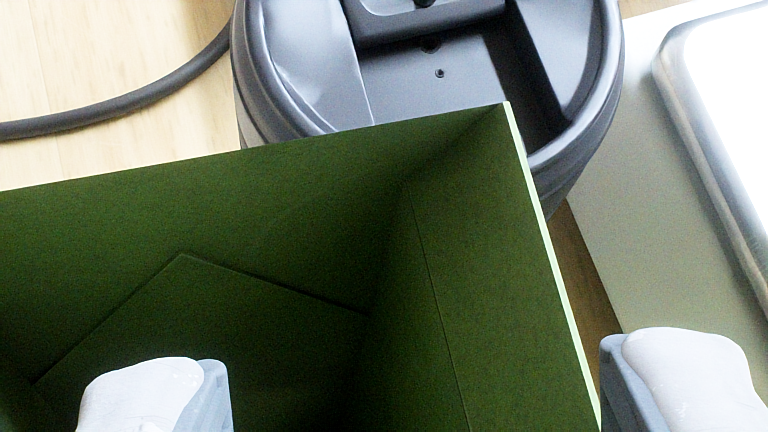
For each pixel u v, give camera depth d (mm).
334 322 249
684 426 94
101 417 104
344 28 242
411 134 164
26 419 226
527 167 157
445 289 171
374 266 220
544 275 153
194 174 158
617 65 243
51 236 167
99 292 195
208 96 418
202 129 413
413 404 212
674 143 356
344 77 238
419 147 169
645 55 367
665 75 347
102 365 236
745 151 333
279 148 157
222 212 174
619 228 371
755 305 338
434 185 174
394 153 169
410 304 196
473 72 253
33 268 177
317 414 346
